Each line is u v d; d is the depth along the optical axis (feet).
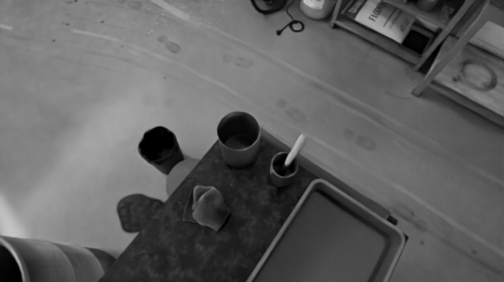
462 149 7.096
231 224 3.085
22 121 7.270
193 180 3.285
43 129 7.182
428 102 7.671
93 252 5.234
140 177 6.691
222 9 9.031
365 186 6.667
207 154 3.421
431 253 6.053
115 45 8.364
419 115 7.495
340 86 7.846
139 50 8.292
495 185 6.707
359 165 6.885
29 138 7.072
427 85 7.281
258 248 2.985
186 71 7.990
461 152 7.061
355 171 6.820
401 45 7.929
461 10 6.169
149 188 6.584
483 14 5.204
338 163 6.900
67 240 6.075
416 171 6.836
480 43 7.831
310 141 7.136
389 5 8.155
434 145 7.133
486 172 6.844
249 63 8.134
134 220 6.272
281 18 8.898
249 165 3.349
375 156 6.988
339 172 6.805
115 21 8.770
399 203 6.505
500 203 6.524
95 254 5.198
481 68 7.364
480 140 7.209
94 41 8.422
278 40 8.512
